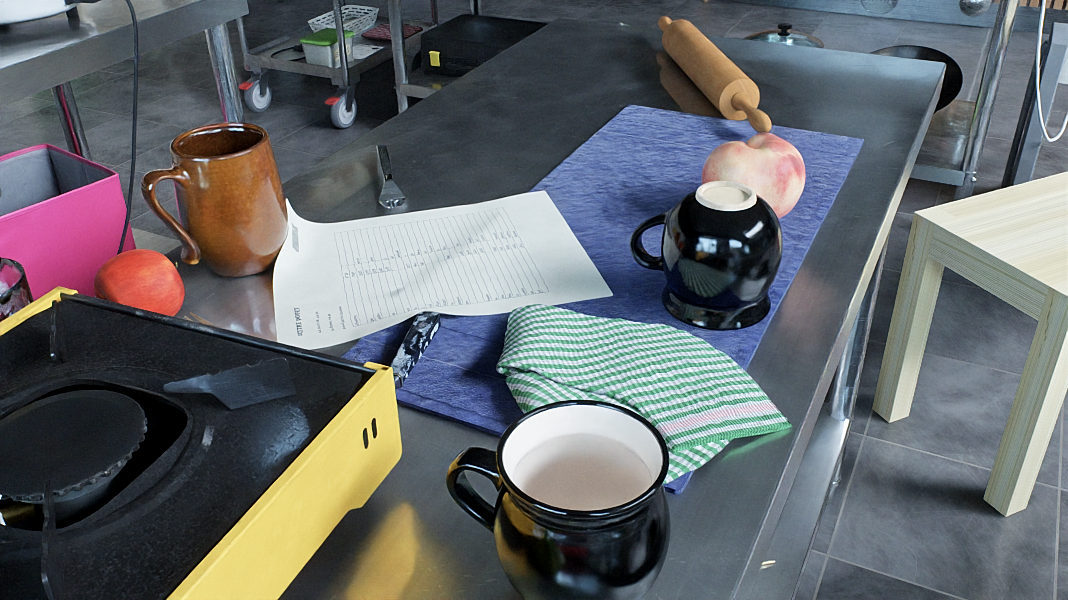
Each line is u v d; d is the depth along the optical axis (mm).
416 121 1165
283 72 3847
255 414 548
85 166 1911
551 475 552
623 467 541
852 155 1039
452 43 3087
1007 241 1594
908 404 1886
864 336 1505
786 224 904
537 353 692
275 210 828
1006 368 2040
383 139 1118
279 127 3331
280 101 3557
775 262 733
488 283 820
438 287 816
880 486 1740
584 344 719
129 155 3144
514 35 3101
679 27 1308
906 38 4059
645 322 765
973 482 1744
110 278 738
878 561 1588
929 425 1884
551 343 707
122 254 757
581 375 685
